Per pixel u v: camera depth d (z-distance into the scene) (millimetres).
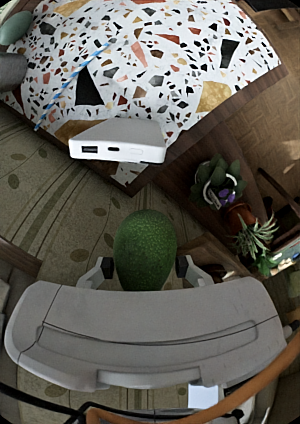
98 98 164
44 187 171
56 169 204
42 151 195
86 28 70
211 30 73
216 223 570
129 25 77
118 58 120
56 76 123
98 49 101
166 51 113
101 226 219
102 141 85
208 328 62
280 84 450
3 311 95
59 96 150
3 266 143
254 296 75
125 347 54
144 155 93
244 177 410
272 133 755
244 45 79
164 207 427
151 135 111
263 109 643
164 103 174
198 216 541
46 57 91
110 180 272
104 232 217
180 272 127
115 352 51
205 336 59
